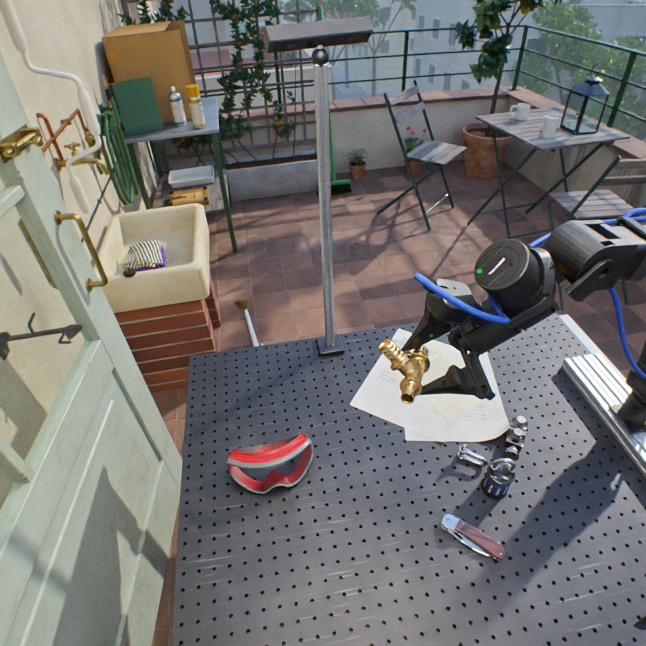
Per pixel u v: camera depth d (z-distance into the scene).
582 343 1.054
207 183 2.957
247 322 1.969
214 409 0.951
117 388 1.175
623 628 0.605
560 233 0.484
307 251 2.841
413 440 0.870
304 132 3.464
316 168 3.396
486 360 1.025
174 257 1.840
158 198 2.819
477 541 0.703
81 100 0.985
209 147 3.353
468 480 0.800
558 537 0.712
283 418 0.926
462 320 0.495
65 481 0.883
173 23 2.540
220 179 2.528
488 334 0.518
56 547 0.848
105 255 1.685
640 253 0.474
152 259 1.738
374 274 2.615
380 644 0.612
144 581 1.223
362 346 1.079
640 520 0.723
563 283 0.473
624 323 2.201
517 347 1.059
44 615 0.782
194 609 0.656
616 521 0.725
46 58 1.519
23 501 0.754
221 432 0.905
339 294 2.482
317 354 1.065
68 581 0.870
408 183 3.574
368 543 0.723
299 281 2.593
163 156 3.355
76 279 0.977
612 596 0.639
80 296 0.990
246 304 1.973
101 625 0.980
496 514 0.749
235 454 0.801
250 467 0.763
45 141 1.432
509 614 0.631
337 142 3.613
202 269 1.608
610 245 0.447
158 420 1.427
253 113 3.396
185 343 1.835
